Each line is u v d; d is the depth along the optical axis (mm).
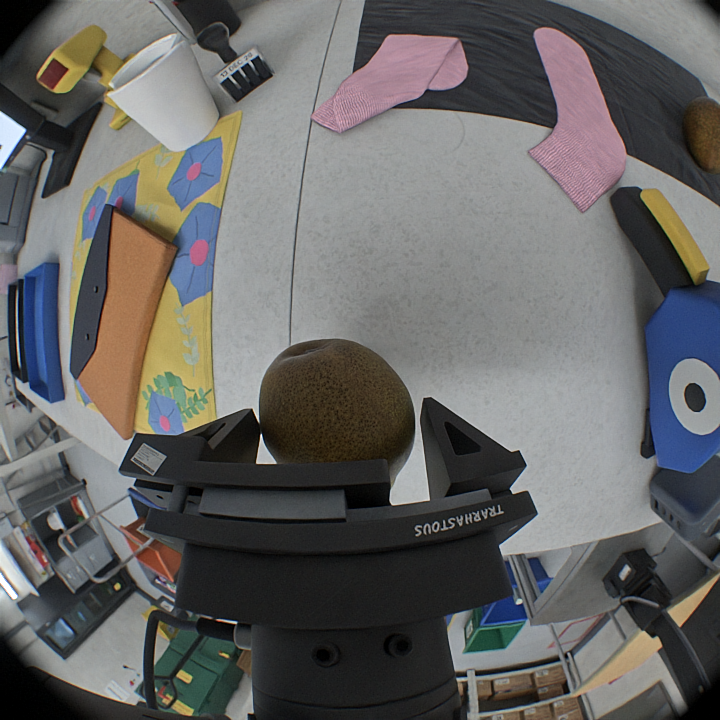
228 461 86
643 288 170
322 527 54
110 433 264
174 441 69
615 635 873
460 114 174
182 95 132
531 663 1289
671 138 135
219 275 214
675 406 132
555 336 187
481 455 96
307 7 166
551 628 1152
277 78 186
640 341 175
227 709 799
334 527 54
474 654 1312
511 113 167
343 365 111
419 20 158
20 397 646
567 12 122
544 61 147
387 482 64
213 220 208
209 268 213
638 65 120
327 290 204
